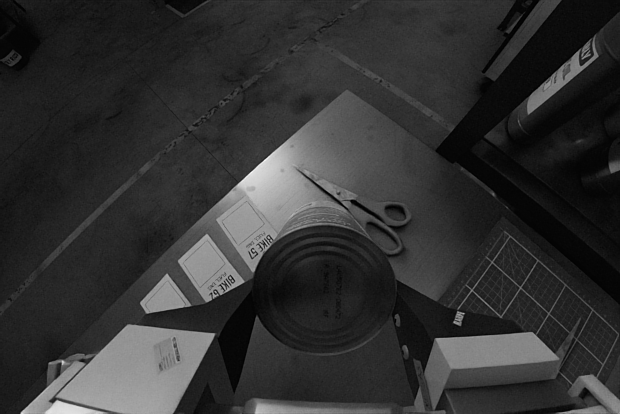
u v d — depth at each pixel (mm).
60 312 1166
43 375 260
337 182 316
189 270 292
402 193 304
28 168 1548
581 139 307
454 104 1391
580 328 228
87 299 1180
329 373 243
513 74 203
